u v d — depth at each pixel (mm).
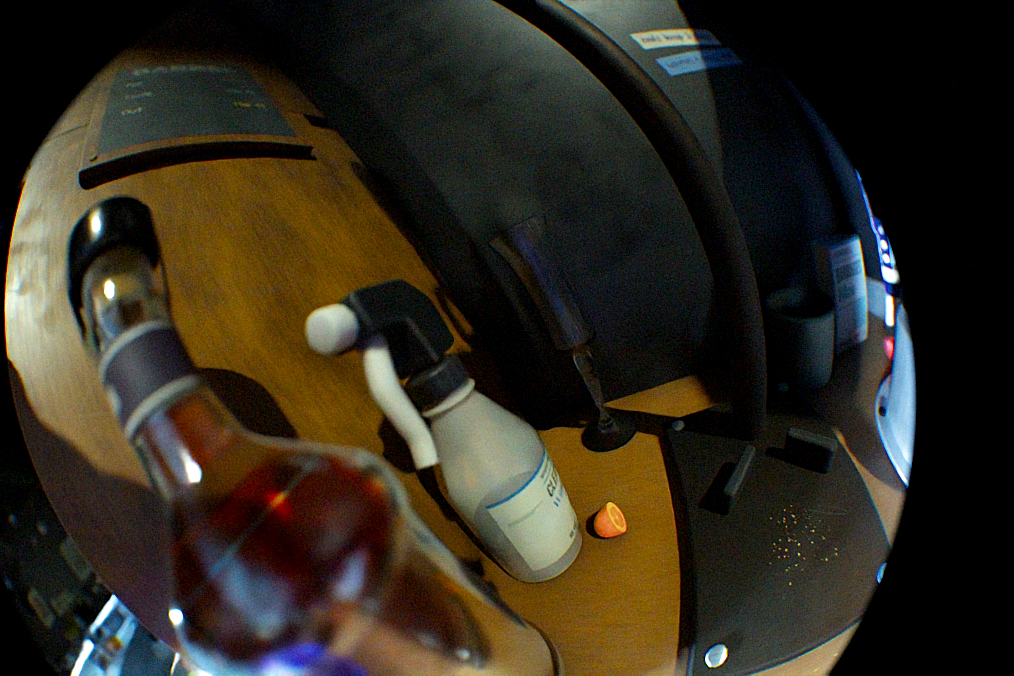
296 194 164
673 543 114
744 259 67
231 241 118
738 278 75
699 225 81
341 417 155
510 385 340
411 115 193
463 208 245
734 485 86
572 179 182
